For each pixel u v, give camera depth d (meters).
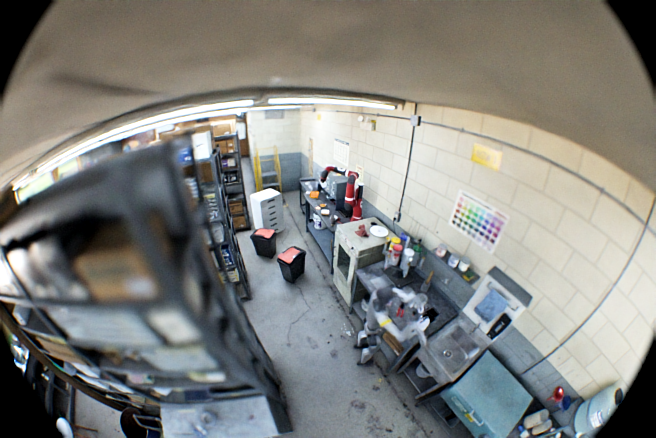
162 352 0.425
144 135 7.166
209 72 0.476
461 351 1.353
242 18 0.187
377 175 2.581
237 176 3.654
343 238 2.408
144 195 0.479
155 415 0.768
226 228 2.032
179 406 0.631
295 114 5.160
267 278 3.072
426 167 1.796
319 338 2.207
